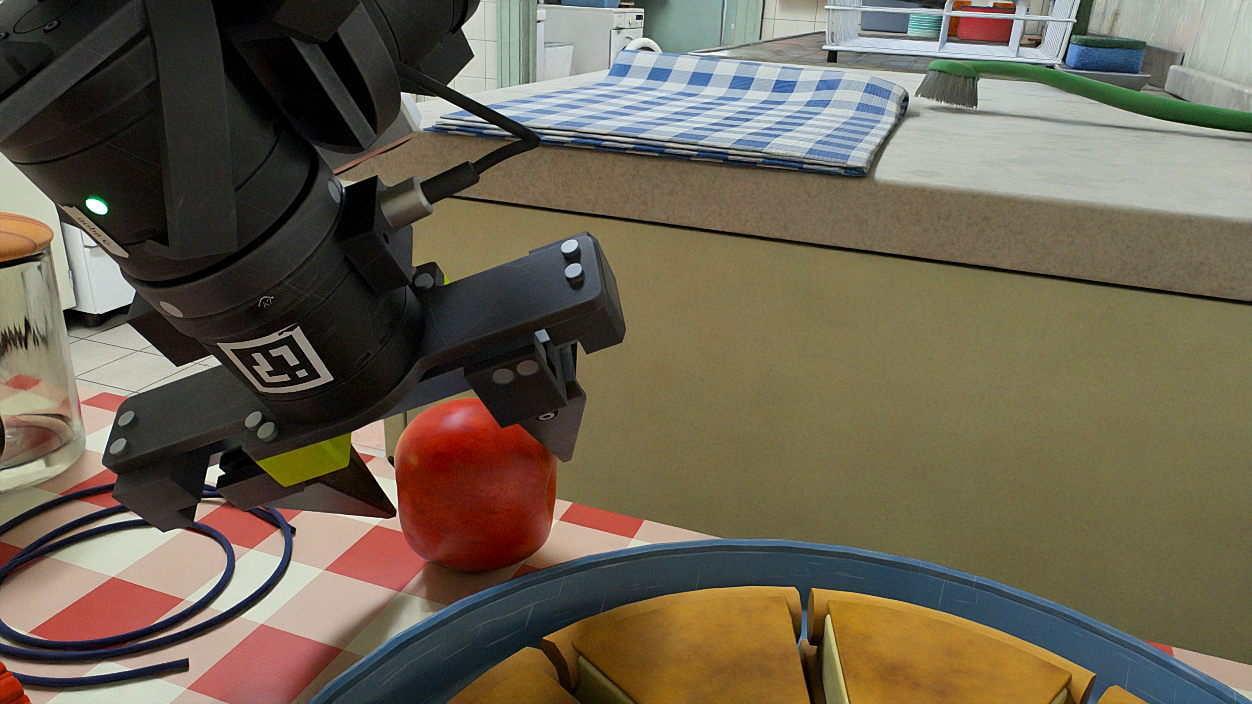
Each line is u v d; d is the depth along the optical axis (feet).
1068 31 3.715
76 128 0.585
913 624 0.949
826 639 0.954
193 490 0.907
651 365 1.730
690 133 1.629
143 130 0.604
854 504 1.686
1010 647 0.923
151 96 0.598
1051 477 1.541
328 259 0.736
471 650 0.990
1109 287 1.406
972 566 1.648
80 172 0.609
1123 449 1.484
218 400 0.901
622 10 19.209
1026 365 1.490
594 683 0.873
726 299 1.630
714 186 1.548
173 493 0.894
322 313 0.753
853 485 1.673
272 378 0.778
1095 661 1.008
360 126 0.737
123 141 0.601
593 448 1.843
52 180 0.618
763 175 1.512
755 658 0.889
